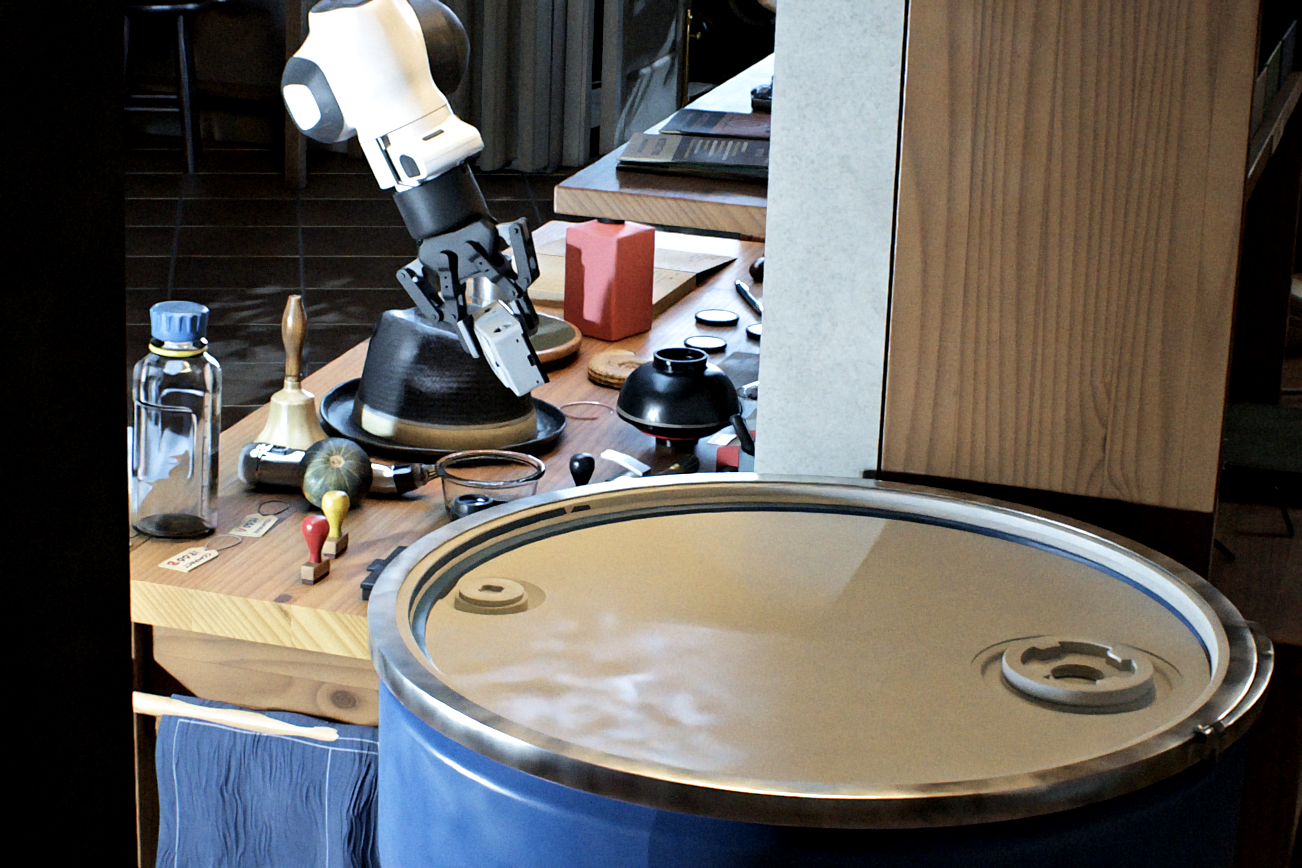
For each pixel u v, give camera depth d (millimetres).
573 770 1745
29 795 1233
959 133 2215
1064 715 1884
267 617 2576
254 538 2727
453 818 1840
